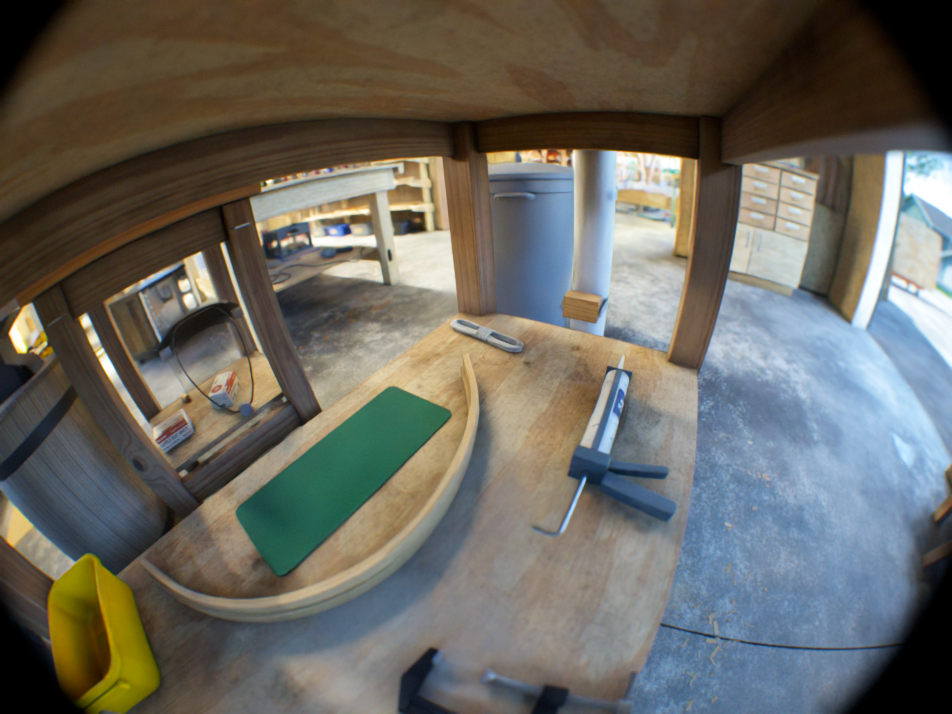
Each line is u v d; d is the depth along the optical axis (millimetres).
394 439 534
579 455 407
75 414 285
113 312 1208
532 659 218
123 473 384
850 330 1029
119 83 66
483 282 884
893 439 379
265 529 366
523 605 279
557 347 748
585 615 254
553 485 427
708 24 98
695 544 481
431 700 181
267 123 325
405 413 591
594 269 792
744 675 186
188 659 153
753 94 169
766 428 688
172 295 1768
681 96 293
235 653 189
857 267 995
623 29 148
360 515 404
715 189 420
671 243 2708
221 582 275
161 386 1214
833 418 605
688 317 575
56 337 197
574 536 350
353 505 416
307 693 169
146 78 83
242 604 224
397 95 360
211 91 158
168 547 298
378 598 294
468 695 186
